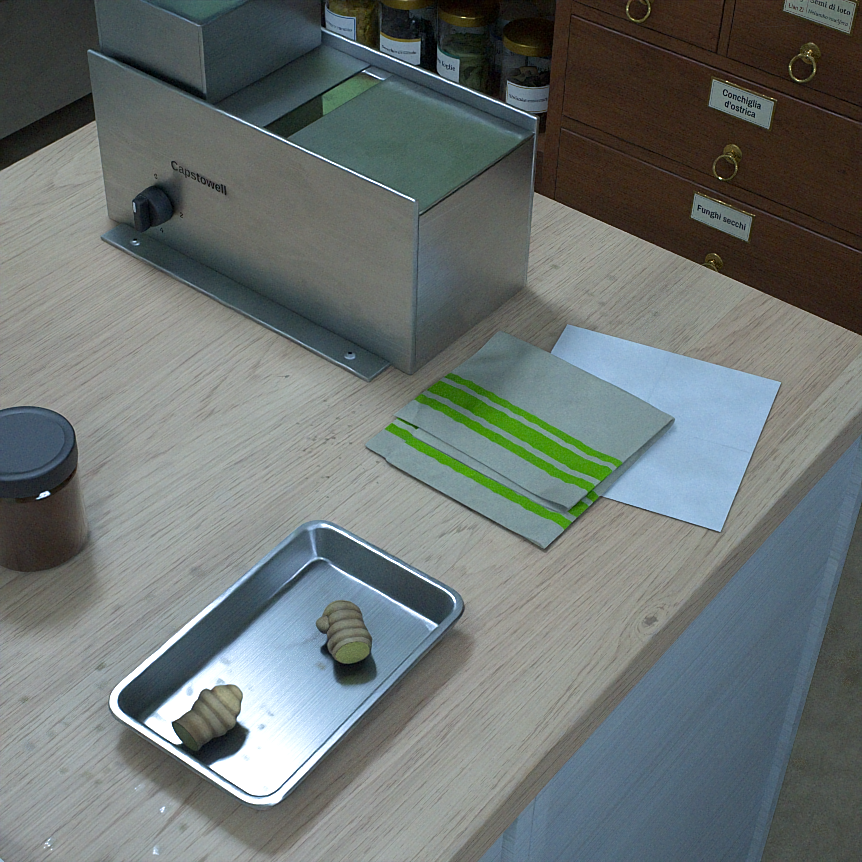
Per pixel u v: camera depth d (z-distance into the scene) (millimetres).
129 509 1140
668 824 1378
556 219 1425
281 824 946
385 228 1185
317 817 950
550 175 2764
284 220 1255
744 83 2417
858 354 1292
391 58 1306
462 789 968
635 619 1074
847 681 2177
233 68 1264
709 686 1287
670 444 1203
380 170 1202
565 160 2722
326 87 1291
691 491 1166
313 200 1220
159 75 1276
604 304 1334
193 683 1022
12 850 928
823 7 2266
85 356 1266
